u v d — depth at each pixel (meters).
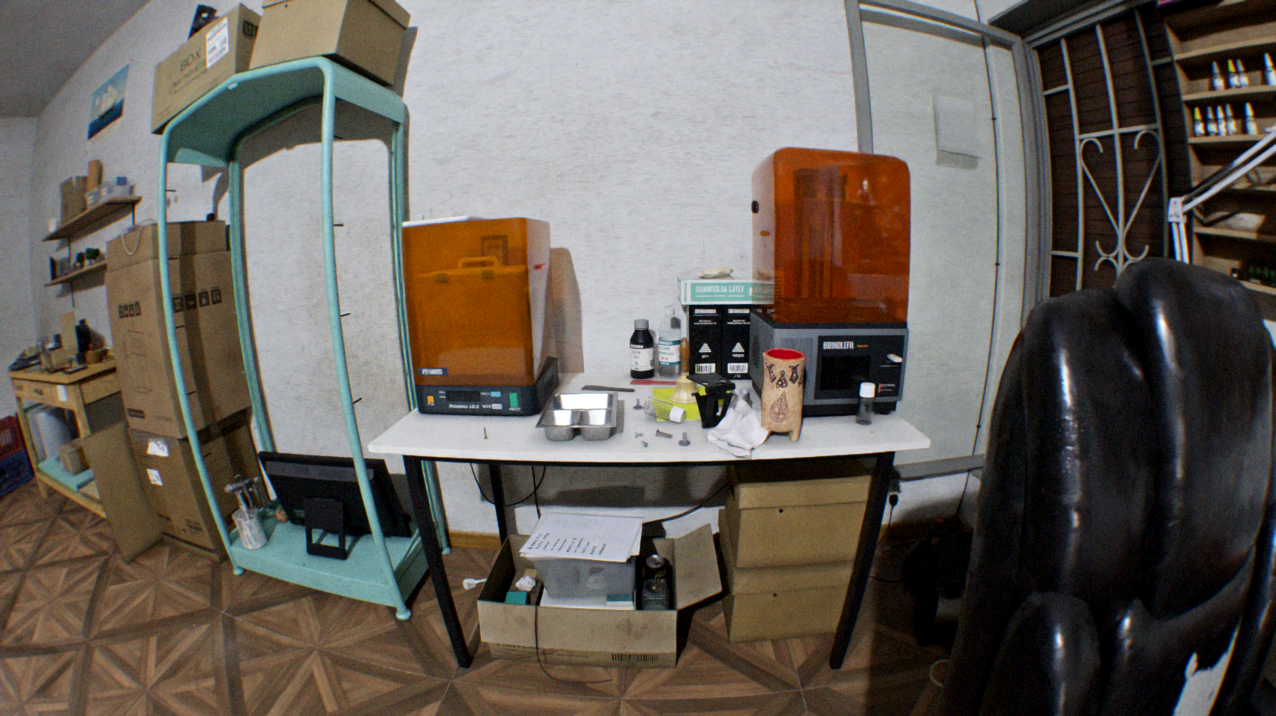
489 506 1.706
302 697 0.899
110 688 0.575
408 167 1.443
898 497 1.627
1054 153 1.218
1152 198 0.794
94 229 1.522
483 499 1.700
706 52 1.328
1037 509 0.230
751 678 1.102
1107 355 0.218
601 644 1.109
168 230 1.156
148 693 0.655
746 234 1.455
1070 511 0.209
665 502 1.668
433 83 1.376
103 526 1.322
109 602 0.907
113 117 1.371
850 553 1.191
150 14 1.236
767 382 0.934
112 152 1.421
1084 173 1.083
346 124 1.411
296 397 1.652
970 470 1.595
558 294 1.521
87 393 1.142
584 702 1.044
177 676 0.777
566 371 1.576
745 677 1.108
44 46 0.791
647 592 1.346
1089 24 0.812
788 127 1.372
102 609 0.855
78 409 1.076
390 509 1.481
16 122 1.085
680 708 1.019
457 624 1.107
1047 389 0.235
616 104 1.380
